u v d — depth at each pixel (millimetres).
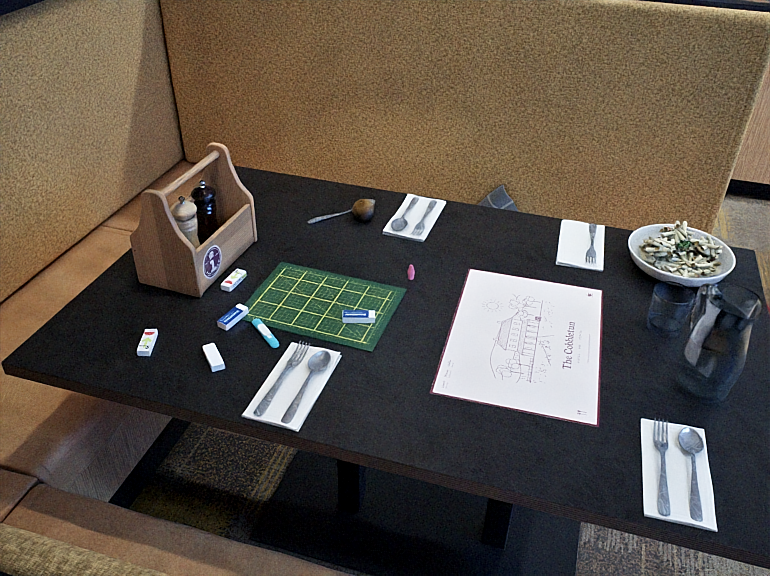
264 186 1910
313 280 1553
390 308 1477
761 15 1868
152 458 2014
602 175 2216
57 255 2119
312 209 1814
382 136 2362
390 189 2474
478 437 1194
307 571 1318
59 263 2126
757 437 1208
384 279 1566
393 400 1261
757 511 1084
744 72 1936
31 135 1914
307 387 1276
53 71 1949
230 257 1586
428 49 2157
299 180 1943
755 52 1904
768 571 1829
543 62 2078
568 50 2040
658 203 2216
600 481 1124
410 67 2203
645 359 1367
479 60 2129
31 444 1552
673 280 1528
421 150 2350
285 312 1458
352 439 1184
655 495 1099
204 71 2421
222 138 2558
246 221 1620
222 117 2506
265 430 1201
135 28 2254
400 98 2269
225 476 2038
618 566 1831
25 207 1944
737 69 1938
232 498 1977
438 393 1276
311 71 2306
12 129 1848
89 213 2219
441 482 1143
